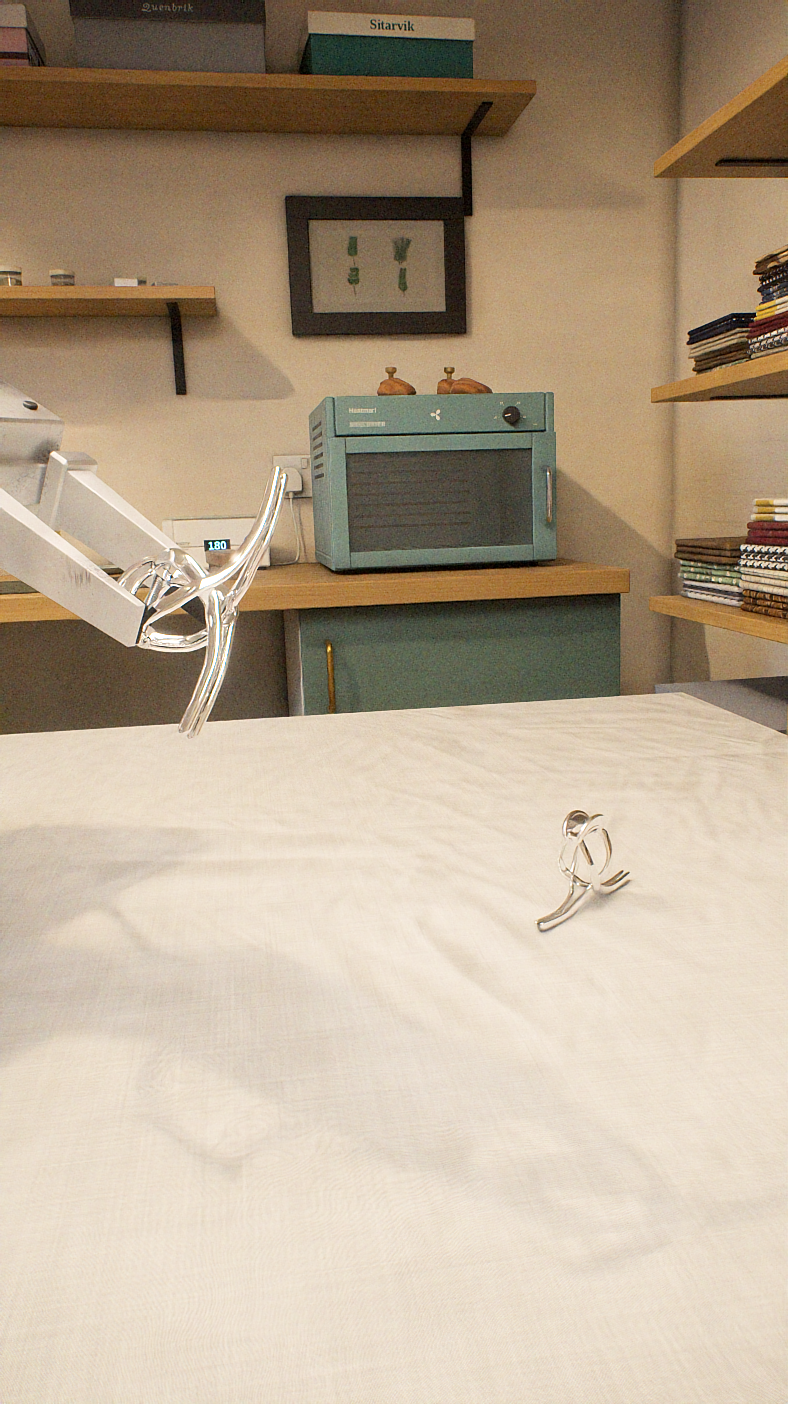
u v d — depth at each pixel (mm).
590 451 2382
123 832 875
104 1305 359
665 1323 343
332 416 1855
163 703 2316
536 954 616
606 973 589
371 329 2247
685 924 652
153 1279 370
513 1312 349
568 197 2281
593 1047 511
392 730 1226
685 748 1093
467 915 677
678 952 613
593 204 2291
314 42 1954
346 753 1122
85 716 2296
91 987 594
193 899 721
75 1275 373
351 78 1953
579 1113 458
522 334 2315
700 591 1663
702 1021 533
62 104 1987
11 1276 374
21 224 2128
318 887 735
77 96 1951
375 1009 557
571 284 2313
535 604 1845
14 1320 354
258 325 2228
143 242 2168
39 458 467
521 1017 543
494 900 700
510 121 2150
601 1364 328
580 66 2239
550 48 2224
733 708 1534
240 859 798
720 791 934
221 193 2174
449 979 588
